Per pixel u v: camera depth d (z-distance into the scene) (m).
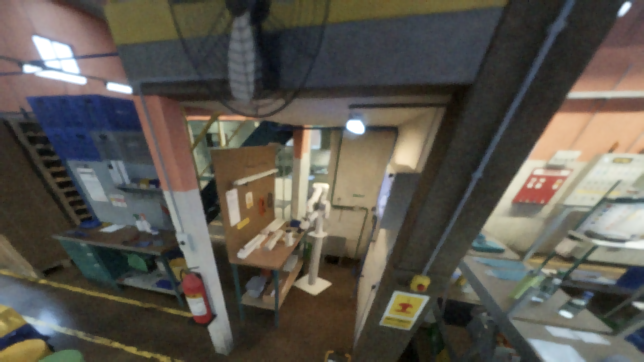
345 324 2.803
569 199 3.876
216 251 4.538
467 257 1.860
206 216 4.709
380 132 3.045
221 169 1.768
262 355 2.388
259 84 0.870
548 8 0.597
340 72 0.786
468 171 0.857
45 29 5.443
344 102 1.129
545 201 4.105
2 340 2.057
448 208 0.952
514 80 0.689
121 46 0.920
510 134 0.763
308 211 2.479
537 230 4.429
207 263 1.644
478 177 0.859
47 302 3.092
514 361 1.555
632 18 4.719
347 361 2.030
